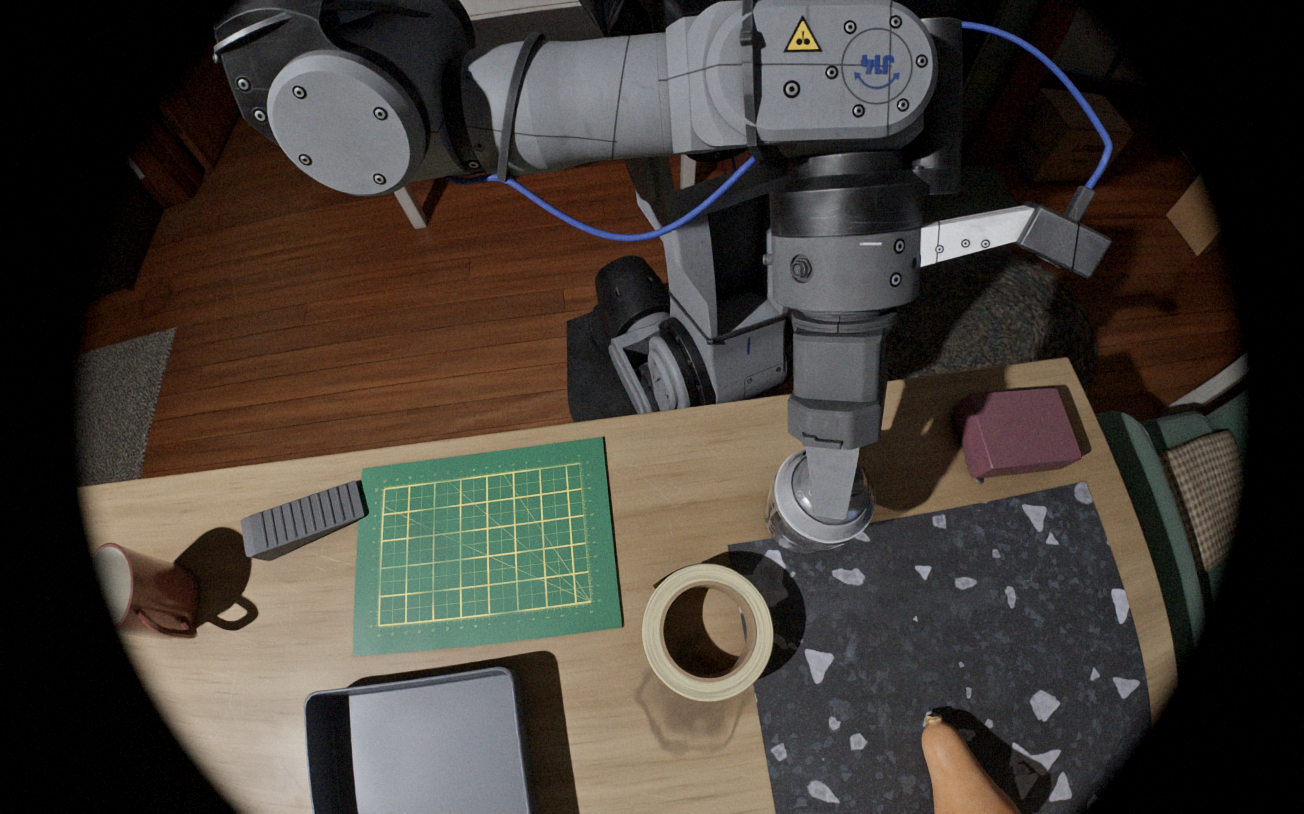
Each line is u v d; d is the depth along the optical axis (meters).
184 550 0.454
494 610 0.434
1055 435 0.452
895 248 0.266
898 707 0.399
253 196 1.687
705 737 0.394
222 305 1.486
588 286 1.484
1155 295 1.472
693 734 0.395
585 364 1.185
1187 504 0.723
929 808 0.365
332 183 0.249
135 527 0.462
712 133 0.243
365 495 0.476
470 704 0.401
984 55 1.344
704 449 0.495
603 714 0.402
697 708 0.403
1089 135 1.470
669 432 0.503
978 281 1.479
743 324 0.579
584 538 0.459
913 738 0.388
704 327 0.556
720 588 0.420
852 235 0.264
